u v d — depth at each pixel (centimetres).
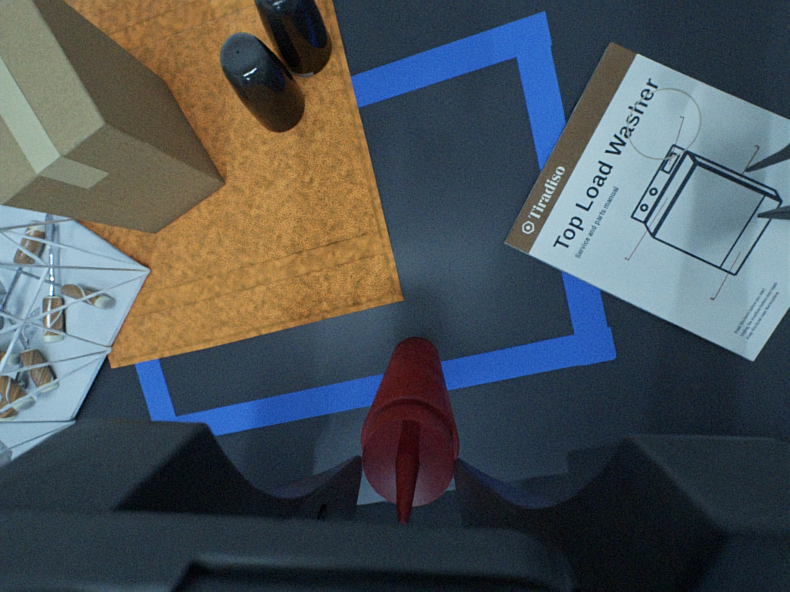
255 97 24.6
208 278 31.6
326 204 29.7
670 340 27.9
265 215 30.4
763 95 25.7
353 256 29.9
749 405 27.7
